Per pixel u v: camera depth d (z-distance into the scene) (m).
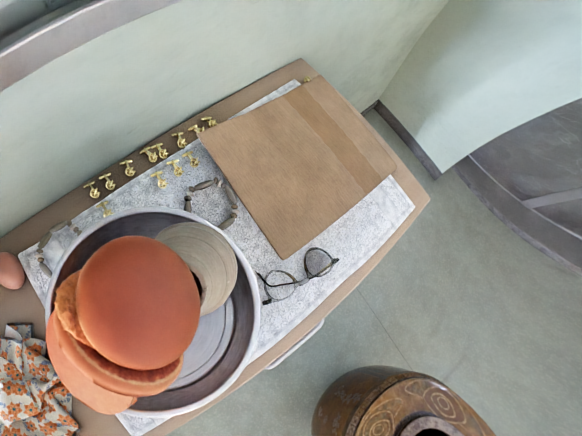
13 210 0.444
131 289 0.208
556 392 0.981
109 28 0.228
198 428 1.020
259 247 0.447
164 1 0.234
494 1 0.805
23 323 0.421
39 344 0.407
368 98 1.268
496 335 1.051
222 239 0.323
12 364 0.391
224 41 0.421
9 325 0.416
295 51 0.555
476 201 1.281
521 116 0.882
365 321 1.126
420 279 1.165
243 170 0.476
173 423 0.369
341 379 0.882
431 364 1.027
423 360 1.037
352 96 1.065
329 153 0.491
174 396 0.344
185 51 0.395
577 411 0.964
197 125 0.527
